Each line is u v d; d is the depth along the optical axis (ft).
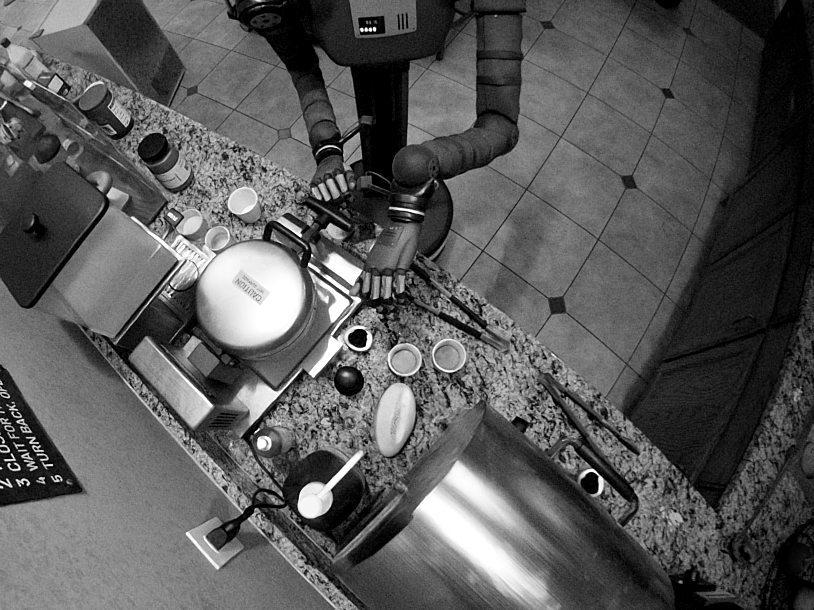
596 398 2.036
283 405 2.828
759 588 1.105
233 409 2.487
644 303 4.084
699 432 2.212
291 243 2.767
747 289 2.275
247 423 2.778
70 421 1.932
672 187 4.040
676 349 3.316
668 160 4.095
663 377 3.332
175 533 1.747
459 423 2.002
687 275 3.819
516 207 5.062
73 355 2.660
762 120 2.813
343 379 2.387
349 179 2.303
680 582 1.307
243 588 1.710
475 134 2.018
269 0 1.994
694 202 3.845
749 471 1.398
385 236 1.969
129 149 3.954
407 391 2.427
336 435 2.648
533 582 1.180
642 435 1.853
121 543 1.433
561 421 2.106
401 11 1.931
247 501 2.448
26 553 1.076
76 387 2.296
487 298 5.024
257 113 7.097
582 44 4.900
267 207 3.205
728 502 1.441
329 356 2.567
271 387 2.736
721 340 2.478
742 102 3.347
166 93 7.912
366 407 2.613
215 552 1.799
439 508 1.387
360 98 3.456
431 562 1.379
